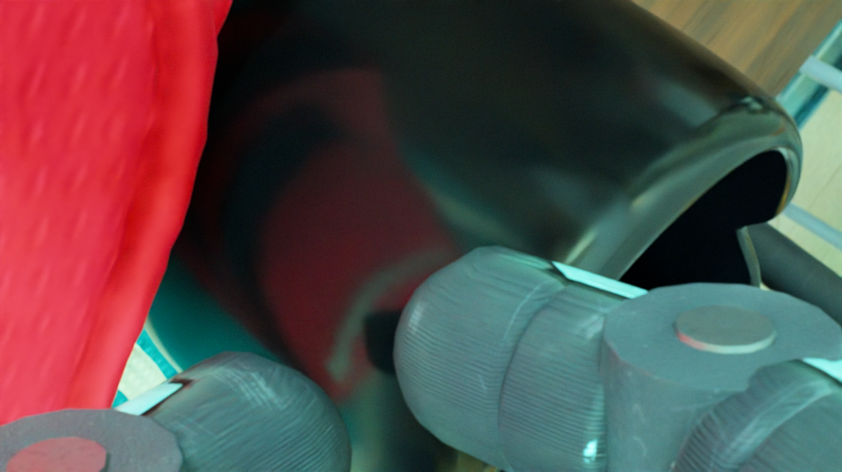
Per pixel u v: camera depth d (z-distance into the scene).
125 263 0.149
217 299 0.165
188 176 0.147
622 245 0.139
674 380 0.093
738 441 0.088
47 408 0.149
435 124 0.148
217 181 0.160
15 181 0.127
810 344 0.098
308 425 0.125
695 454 0.091
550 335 0.107
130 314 0.152
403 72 0.154
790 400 0.088
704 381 0.093
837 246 2.604
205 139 0.147
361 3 0.162
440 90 0.151
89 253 0.141
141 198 0.145
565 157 0.144
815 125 3.066
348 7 0.162
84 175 0.134
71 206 0.135
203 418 0.120
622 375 0.097
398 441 0.151
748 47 0.366
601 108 0.149
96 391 0.156
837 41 2.517
